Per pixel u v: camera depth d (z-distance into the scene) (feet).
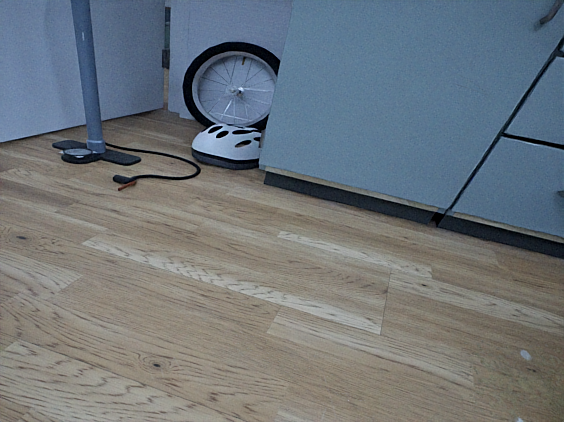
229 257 2.224
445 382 1.630
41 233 2.149
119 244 2.170
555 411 1.582
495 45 2.072
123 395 1.349
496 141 2.403
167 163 3.401
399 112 2.434
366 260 2.433
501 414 1.526
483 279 2.447
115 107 4.245
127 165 3.203
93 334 1.570
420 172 2.632
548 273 2.658
